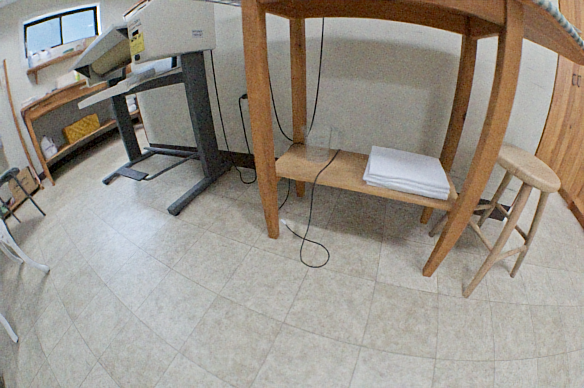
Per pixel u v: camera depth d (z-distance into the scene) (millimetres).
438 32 549
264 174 653
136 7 842
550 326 330
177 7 549
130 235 833
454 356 405
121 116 1212
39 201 1096
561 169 943
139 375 373
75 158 1868
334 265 722
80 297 529
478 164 390
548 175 348
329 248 785
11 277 450
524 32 256
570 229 665
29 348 247
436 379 367
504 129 318
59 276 577
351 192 1067
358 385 399
